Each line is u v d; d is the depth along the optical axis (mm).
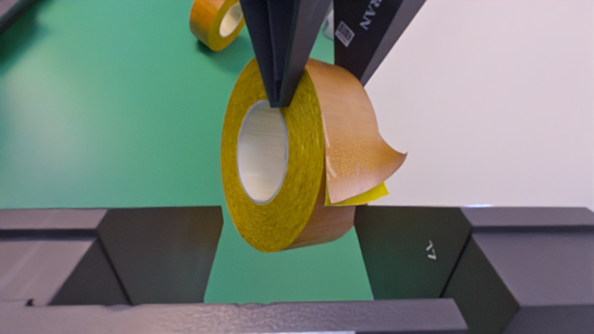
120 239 57
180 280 89
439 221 64
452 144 409
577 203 270
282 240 179
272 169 243
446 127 426
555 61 318
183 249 91
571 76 300
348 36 191
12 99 370
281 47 160
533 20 351
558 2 331
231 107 235
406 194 462
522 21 364
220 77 573
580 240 53
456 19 464
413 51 539
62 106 396
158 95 480
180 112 483
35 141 357
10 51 401
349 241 510
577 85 294
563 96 302
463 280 56
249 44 677
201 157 457
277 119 229
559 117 301
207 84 546
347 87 173
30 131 361
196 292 104
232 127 234
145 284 67
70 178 354
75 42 458
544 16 341
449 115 427
